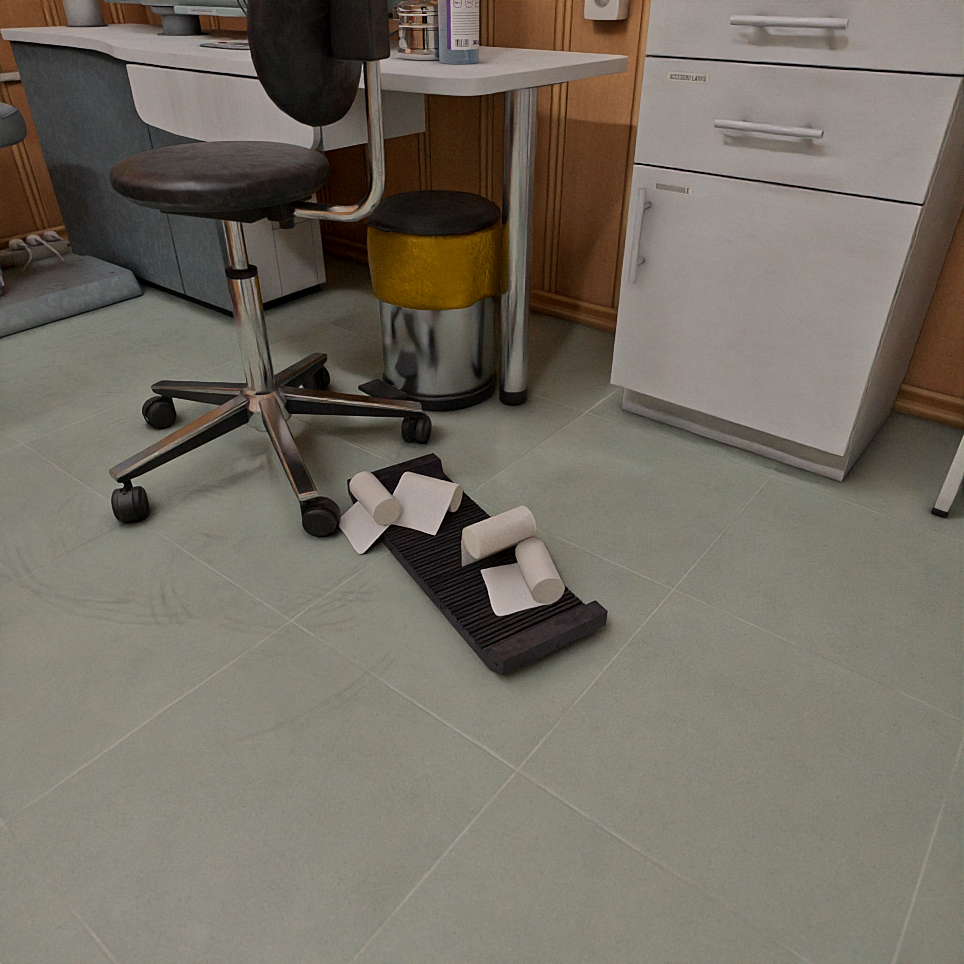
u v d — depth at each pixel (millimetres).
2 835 816
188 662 1022
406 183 2199
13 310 1944
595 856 799
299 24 940
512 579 1126
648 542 1243
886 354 1273
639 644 1053
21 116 1821
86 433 1530
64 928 737
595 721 944
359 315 2065
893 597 1135
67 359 1823
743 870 787
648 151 1277
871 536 1258
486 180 2026
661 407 1560
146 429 1544
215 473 1409
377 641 1056
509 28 1796
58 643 1050
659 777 878
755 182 1194
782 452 1438
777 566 1193
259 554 1213
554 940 730
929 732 932
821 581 1164
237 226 1218
